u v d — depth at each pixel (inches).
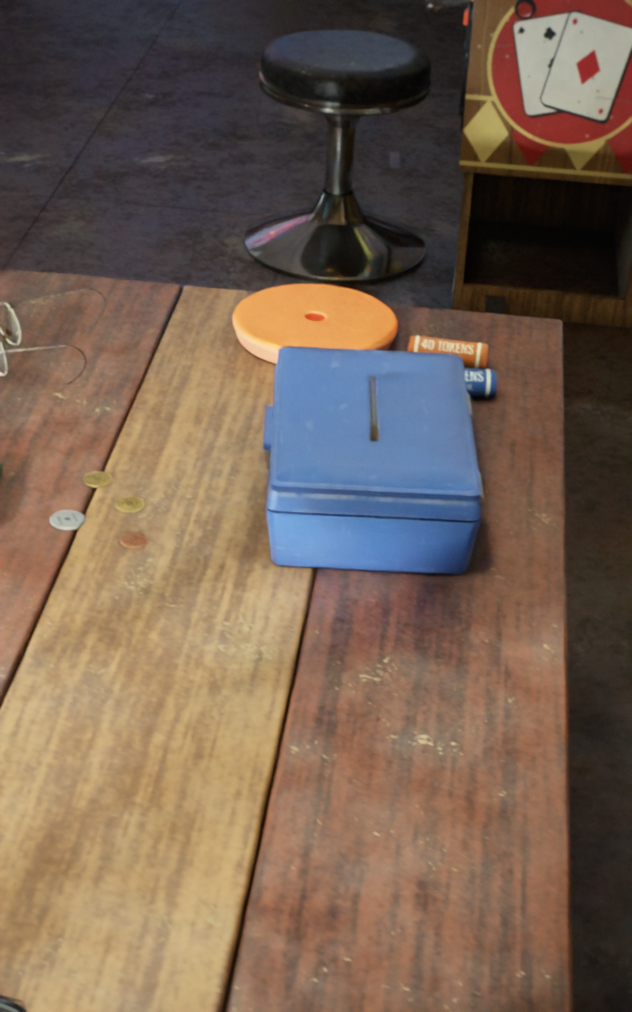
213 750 48.29
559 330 72.10
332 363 61.41
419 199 166.89
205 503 59.42
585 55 133.33
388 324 69.90
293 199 165.74
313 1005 40.56
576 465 124.26
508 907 43.50
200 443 62.94
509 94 135.57
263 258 152.05
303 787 47.10
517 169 138.34
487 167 138.60
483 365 68.13
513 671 51.90
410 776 47.64
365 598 54.89
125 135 179.14
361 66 143.68
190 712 49.68
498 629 53.71
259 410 65.24
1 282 74.16
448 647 52.81
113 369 67.66
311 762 48.00
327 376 60.54
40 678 50.78
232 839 45.25
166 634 52.87
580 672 103.24
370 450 56.21
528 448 63.49
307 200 165.65
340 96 142.37
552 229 161.67
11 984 40.77
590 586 111.09
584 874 88.61
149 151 175.41
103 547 56.86
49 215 160.22
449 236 159.36
